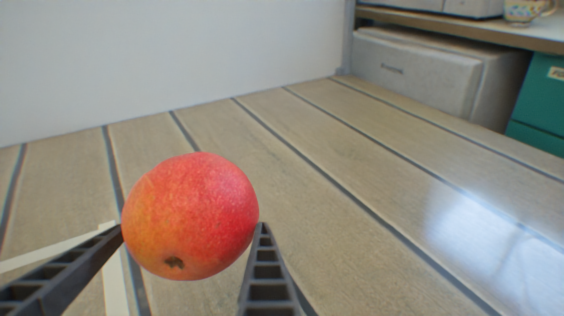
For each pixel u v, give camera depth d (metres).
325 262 0.357
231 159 0.545
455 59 0.785
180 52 0.684
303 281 0.337
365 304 0.313
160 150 0.577
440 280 0.333
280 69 0.823
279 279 0.139
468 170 0.500
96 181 0.500
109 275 0.349
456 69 0.784
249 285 0.123
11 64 0.554
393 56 0.940
